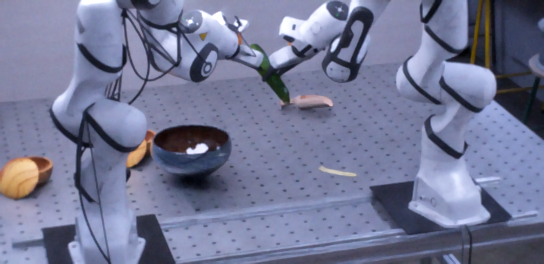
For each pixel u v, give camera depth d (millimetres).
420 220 3158
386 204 3247
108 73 2830
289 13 4206
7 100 4045
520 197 3342
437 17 2970
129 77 4132
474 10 7196
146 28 3125
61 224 3209
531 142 3697
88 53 2803
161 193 3381
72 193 3393
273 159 3592
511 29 6779
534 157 3593
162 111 3954
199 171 3373
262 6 4169
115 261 2912
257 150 3654
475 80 3060
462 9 2971
